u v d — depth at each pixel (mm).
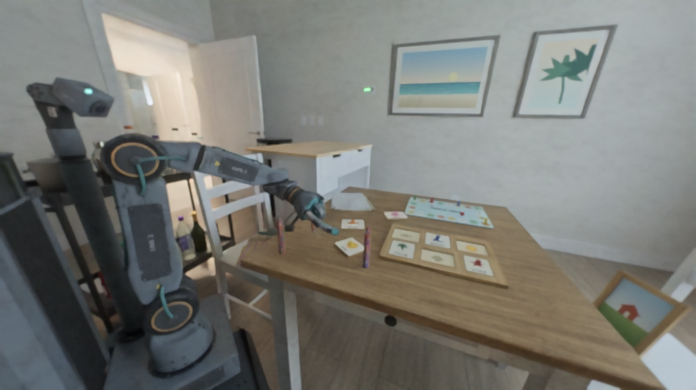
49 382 405
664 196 1787
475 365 1090
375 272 598
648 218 1861
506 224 929
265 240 1177
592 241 2046
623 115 1738
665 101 1639
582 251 2086
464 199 2342
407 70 2172
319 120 2651
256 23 2606
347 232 814
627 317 732
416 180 2465
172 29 2410
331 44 2371
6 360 355
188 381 565
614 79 1700
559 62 1771
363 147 1933
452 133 2203
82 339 509
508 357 487
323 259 647
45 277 435
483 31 1894
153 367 587
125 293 630
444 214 1005
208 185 3931
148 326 518
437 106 2169
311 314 1349
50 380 406
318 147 1712
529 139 1995
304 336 1208
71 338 473
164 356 555
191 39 2617
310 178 1381
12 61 1555
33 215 437
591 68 1717
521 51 1844
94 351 546
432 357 1121
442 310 481
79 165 513
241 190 3126
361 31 2231
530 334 431
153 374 571
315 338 1199
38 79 1665
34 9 1607
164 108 4900
